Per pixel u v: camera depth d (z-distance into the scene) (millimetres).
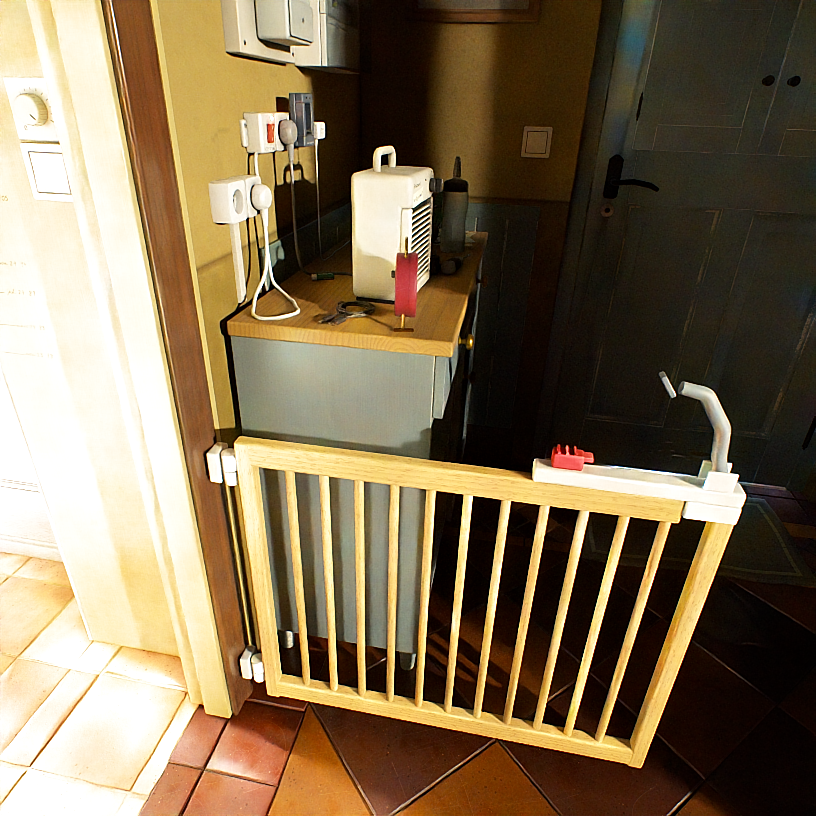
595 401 2071
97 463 1133
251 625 1312
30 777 1126
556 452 842
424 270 1180
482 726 1155
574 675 1366
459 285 1232
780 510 1968
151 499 1006
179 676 1333
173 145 812
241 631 1203
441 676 1353
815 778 1170
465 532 942
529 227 1763
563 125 1629
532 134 1645
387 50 1624
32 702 1265
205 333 962
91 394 1055
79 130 709
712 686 1351
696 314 1851
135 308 812
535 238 1776
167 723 1232
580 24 1515
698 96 1567
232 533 1150
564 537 1809
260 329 982
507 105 1632
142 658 1373
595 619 978
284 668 1360
